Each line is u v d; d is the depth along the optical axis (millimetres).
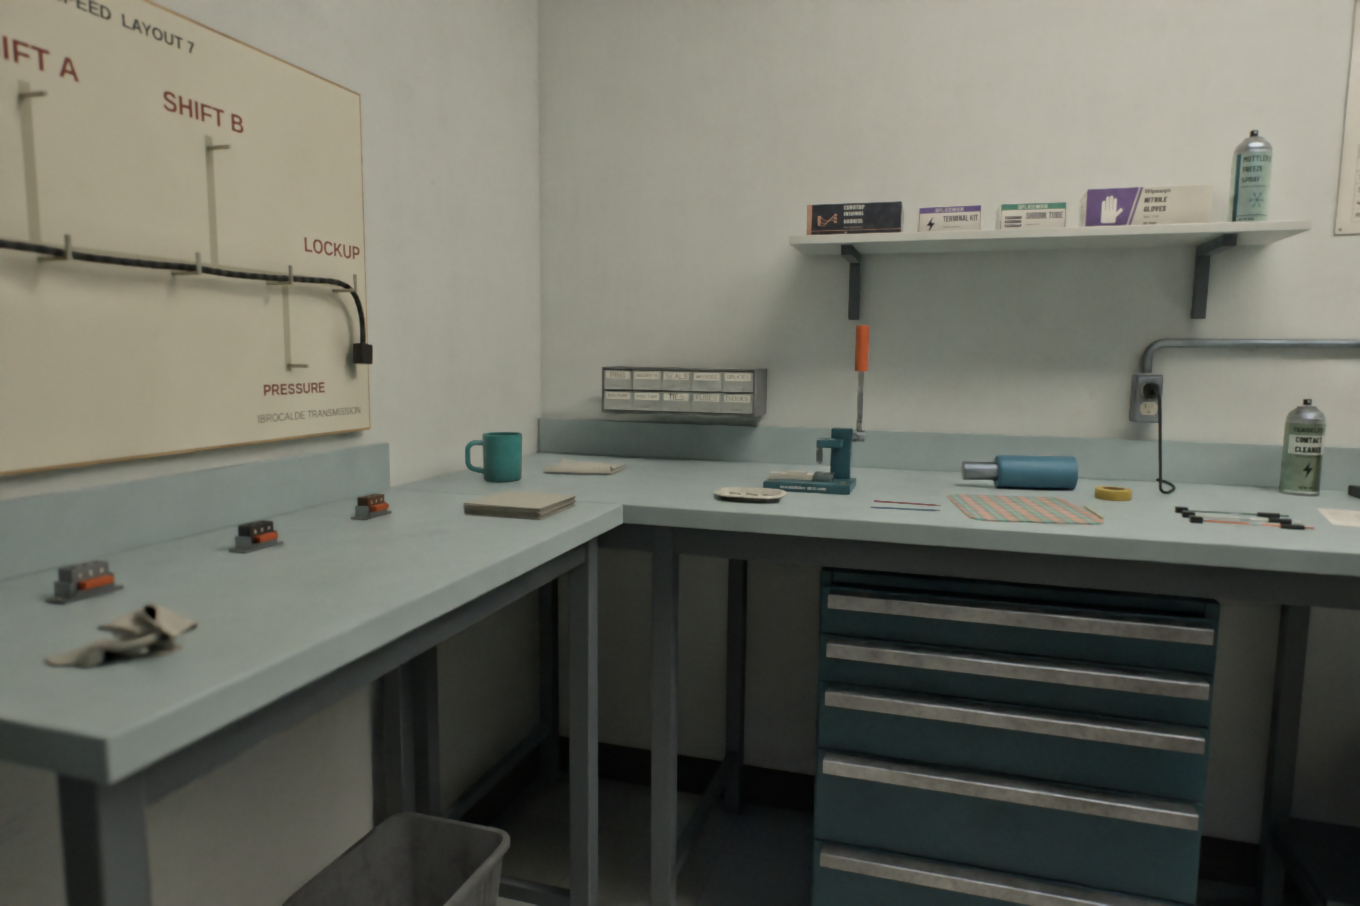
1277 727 1788
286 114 1354
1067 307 1890
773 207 2058
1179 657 1332
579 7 2149
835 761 1481
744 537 1503
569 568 1420
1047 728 1369
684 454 2167
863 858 1491
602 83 2152
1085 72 1832
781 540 1484
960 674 1434
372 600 914
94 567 920
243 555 1107
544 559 1221
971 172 1919
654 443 2188
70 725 604
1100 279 1865
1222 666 1873
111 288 1085
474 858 1453
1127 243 1765
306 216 1405
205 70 1206
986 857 1453
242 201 1278
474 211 1937
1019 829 1432
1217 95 1765
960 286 1951
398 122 1662
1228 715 1879
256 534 1136
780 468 2006
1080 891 1405
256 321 1314
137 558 1085
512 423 2149
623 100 2140
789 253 2058
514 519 1363
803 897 1845
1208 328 1813
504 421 2110
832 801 1523
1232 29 1745
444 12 1792
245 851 1369
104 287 1076
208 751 728
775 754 2201
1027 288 1910
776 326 2086
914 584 1458
